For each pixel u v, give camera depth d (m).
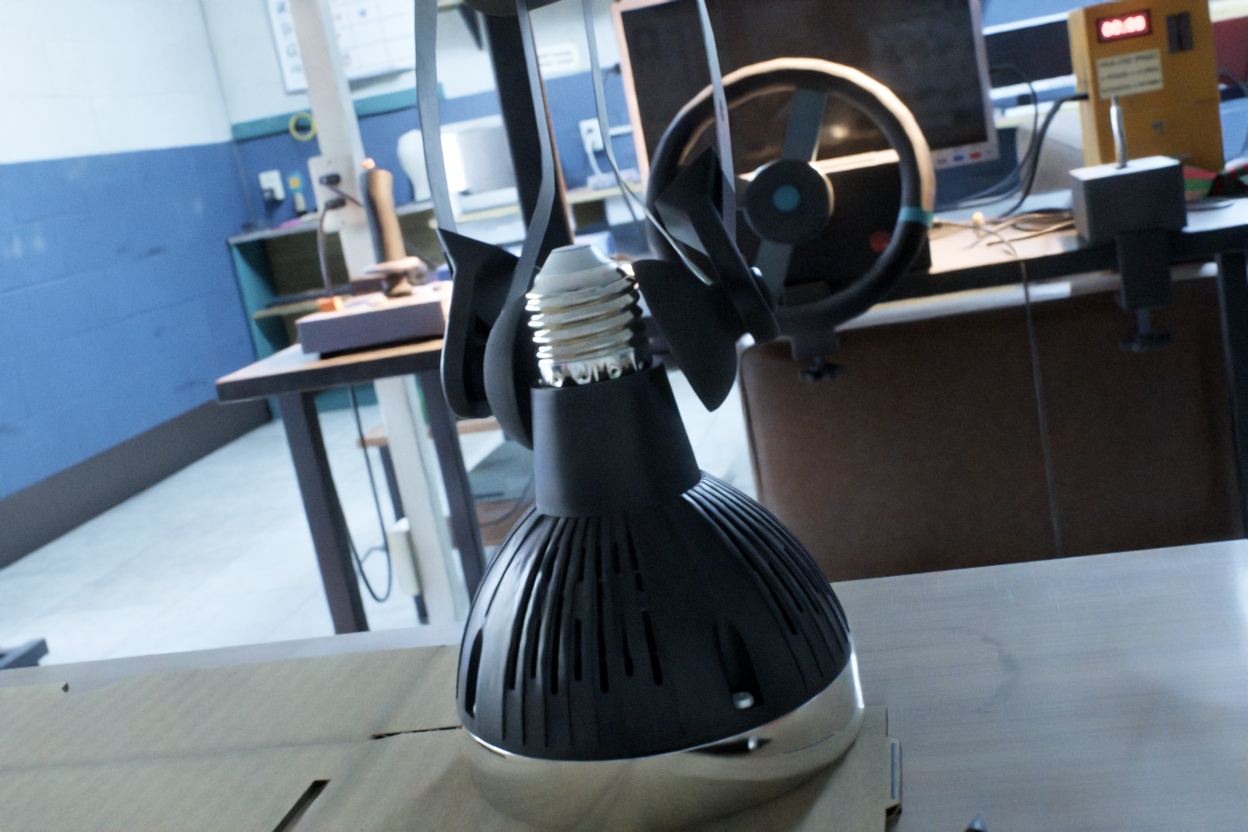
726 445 3.908
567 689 0.281
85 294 4.634
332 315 1.638
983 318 2.115
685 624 0.281
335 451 4.887
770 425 2.218
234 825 0.319
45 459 4.307
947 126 1.849
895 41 1.836
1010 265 1.411
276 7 5.625
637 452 0.295
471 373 0.324
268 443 5.292
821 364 1.505
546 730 0.284
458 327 0.324
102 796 0.349
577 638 0.312
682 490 0.301
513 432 0.315
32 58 4.532
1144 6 1.711
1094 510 2.143
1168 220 1.376
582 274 0.295
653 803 0.279
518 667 0.289
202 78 5.629
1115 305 2.071
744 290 0.304
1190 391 2.075
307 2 2.096
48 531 4.272
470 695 0.307
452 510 2.249
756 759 0.282
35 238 4.414
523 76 1.063
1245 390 1.963
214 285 5.486
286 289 5.922
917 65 1.838
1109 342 2.079
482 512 3.074
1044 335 2.096
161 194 5.195
